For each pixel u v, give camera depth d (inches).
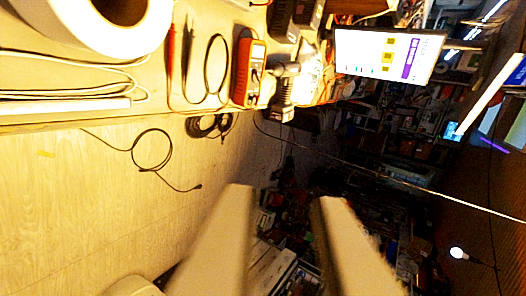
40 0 10.06
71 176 46.16
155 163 61.81
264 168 117.72
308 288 109.15
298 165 160.88
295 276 101.10
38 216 43.74
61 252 48.99
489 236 104.04
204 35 22.10
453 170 192.51
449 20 74.71
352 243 2.11
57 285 50.43
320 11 29.04
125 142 53.22
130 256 64.05
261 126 102.67
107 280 60.29
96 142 48.08
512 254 85.17
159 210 67.84
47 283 48.68
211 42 22.87
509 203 98.25
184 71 21.44
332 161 252.82
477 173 141.88
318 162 203.93
